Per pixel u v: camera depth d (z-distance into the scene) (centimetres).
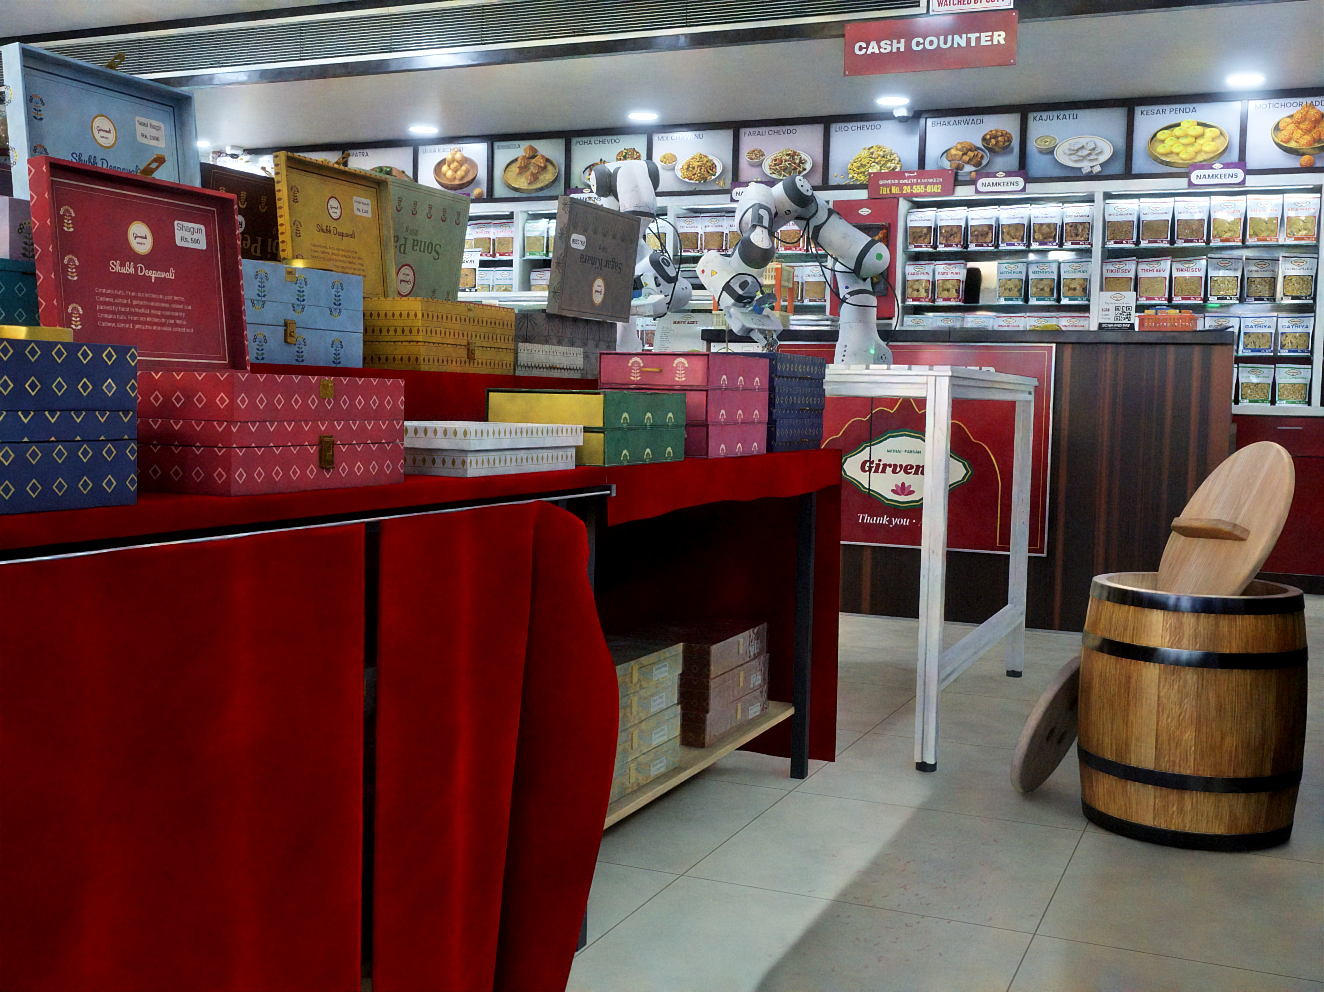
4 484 109.0
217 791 126.8
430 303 226.9
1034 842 270.4
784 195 413.7
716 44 590.1
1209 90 658.3
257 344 192.4
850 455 546.5
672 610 330.2
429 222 285.5
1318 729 373.0
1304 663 270.9
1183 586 285.3
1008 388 388.1
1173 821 267.9
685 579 327.9
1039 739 293.7
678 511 327.2
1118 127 681.9
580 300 302.4
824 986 201.5
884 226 722.5
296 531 137.1
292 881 139.9
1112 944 219.9
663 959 209.8
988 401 524.8
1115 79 640.8
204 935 126.5
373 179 257.9
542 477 185.2
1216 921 230.9
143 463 136.8
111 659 116.4
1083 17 535.8
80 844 112.7
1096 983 204.9
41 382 111.7
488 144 816.2
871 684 418.0
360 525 145.5
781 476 272.8
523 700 182.5
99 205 148.5
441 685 160.7
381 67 655.0
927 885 244.8
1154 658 267.6
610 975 203.5
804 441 297.0
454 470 172.9
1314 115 648.2
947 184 712.9
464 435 171.3
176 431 135.0
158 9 682.9
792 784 307.1
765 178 753.0
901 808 290.9
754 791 300.9
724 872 249.0
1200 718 264.1
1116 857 262.6
